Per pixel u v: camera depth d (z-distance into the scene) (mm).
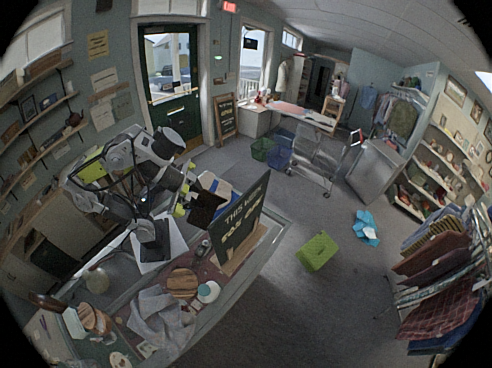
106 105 980
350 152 3016
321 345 682
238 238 446
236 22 1608
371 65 2649
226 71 2100
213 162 2388
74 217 808
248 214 407
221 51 1792
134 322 258
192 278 372
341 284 1117
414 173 1465
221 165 2343
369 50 2283
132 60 982
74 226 815
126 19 622
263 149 2742
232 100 2496
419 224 1530
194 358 600
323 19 1608
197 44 1557
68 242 749
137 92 1240
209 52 1660
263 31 2244
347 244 1452
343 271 1219
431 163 1260
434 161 1272
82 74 625
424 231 649
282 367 565
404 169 1788
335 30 1970
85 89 733
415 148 1506
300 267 1294
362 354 471
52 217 575
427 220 636
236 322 904
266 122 3019
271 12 1856
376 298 908
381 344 466
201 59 1698
